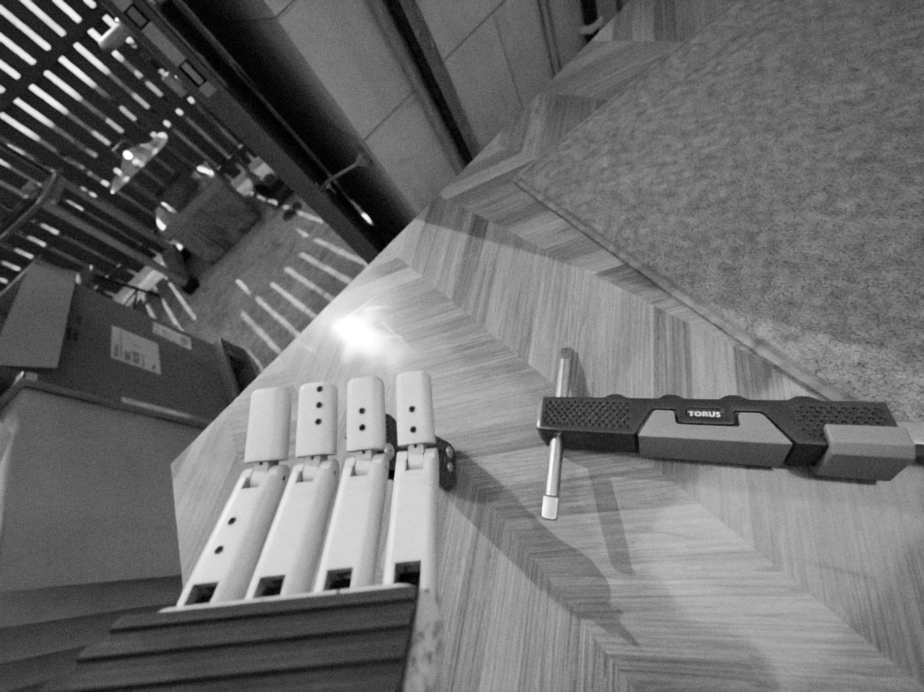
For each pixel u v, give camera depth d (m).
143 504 0.879
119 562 0.754
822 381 0.228
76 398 0.997
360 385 0.143
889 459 0.179
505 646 0.240
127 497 0.860
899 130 0.278
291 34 0.612
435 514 0.117
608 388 0.287
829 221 0.269
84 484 0.814
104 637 0.810
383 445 0.139
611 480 0.257
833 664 0.179
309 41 0.631
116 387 1.087
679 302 0.294
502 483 0.289
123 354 1.221
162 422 1.110
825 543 0.199
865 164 0.277
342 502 0.120
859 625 0.181
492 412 0.321
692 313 0.286
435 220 0.487
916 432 0.186
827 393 0.225
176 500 0.454
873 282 0.241
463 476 0.306
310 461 0.136
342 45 0.661
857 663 0.176
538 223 0.402
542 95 0.513
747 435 0.206
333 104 0.728
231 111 0.685
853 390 0.220
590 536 0.247
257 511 0.122
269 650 0.074
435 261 0.449
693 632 0.205
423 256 0.463
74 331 1.136
